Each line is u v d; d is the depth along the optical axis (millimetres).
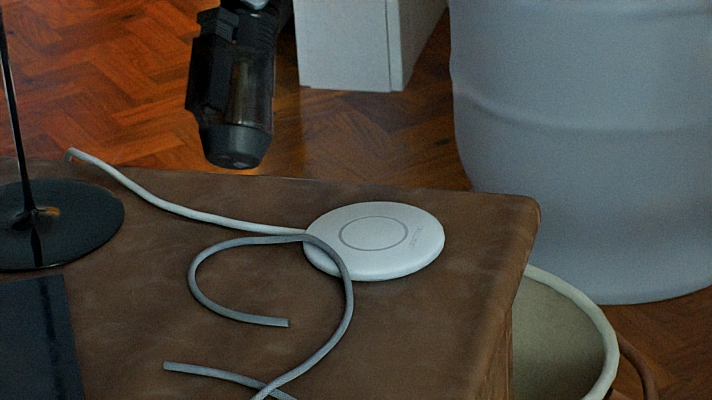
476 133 2626
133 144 3180
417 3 3378
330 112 3241
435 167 3033
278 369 1121
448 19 3569
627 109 2470
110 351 1151
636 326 2576
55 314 1172
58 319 1166
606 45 2426
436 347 1131
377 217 1259
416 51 3399
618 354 1705
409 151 3090
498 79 2534
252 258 1241
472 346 1131
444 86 3304
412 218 1255
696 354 2506
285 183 1333
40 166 1382
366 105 3256
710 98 2497
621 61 2436
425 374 1106
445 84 3311
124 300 1204
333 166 3060
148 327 1173
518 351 1872
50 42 3596
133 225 1292
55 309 1177
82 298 1210
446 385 1095
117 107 3315
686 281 2630
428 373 1107
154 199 1312
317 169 3054
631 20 2404
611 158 2509
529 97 2508
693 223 2610
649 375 1743
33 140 3219
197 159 3114
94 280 1229
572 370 1800
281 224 1280
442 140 3117
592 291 2623
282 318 1163
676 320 2583
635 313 2606
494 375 1295
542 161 2545
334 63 3297
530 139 2539
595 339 1753
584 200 2549
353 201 1302
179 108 3295
